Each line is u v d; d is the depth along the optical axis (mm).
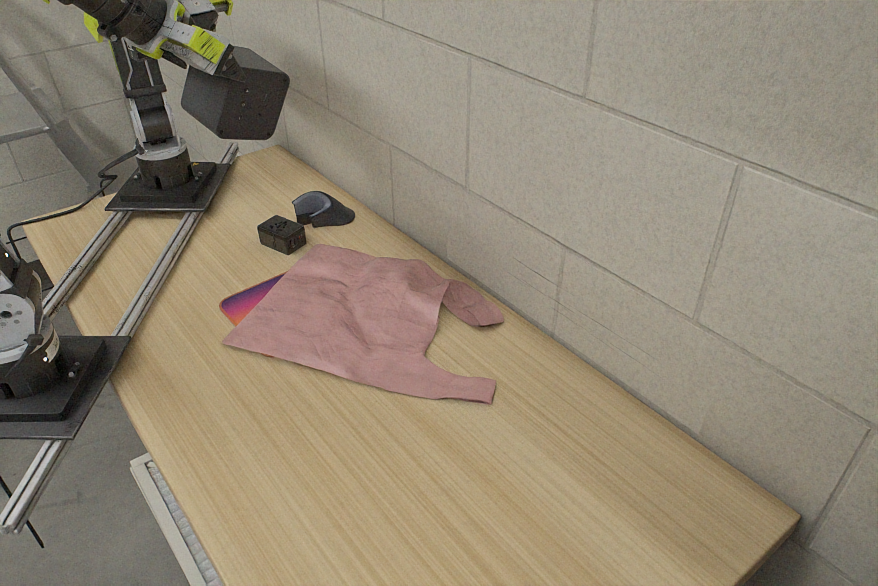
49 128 1805
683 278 762
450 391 896
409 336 984
